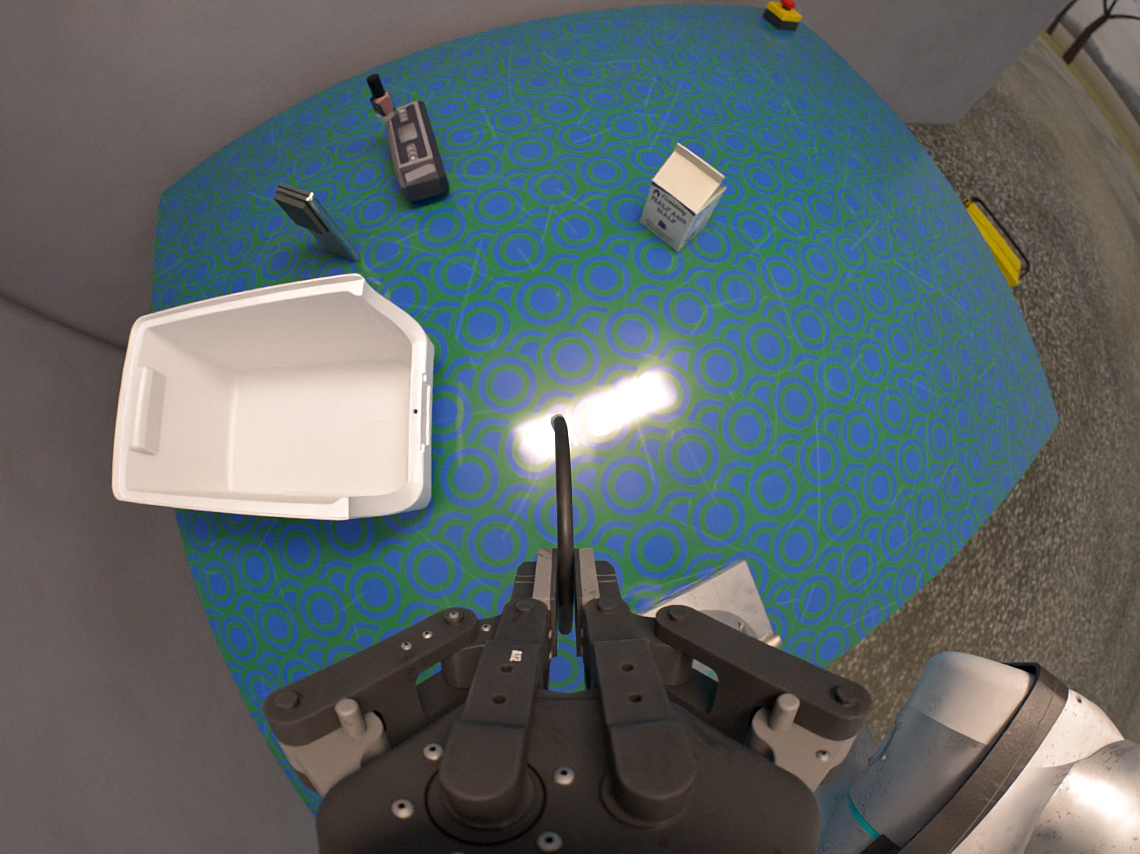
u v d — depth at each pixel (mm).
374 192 560
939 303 555
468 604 471
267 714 58
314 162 573
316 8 465
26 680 271
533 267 540
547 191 561
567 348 523
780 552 486
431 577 475
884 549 486
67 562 528
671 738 54
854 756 179
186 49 375
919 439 513
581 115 591
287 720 58
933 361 535
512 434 504
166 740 565
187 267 541
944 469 506
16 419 460
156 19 274
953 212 598
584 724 67
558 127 585
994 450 513
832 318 540
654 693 68
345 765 57
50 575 460
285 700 62
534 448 502
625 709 64
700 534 489
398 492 375
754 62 641
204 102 508
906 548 486
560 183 564
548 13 695
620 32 642
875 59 1011
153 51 327
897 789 105
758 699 73
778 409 515
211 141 604
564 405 511
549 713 70
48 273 512
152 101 417
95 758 336
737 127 598
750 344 529
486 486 494
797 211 570
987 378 535
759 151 589
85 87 270
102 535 678
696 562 483
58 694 338
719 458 504
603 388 515
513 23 697
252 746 834
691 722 65
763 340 530
